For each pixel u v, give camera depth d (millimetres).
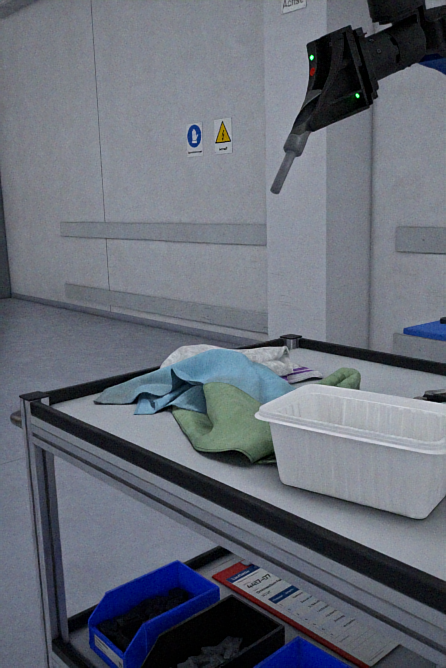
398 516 585
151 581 1030
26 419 915
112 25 6052
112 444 745
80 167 6842
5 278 8490
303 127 839
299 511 600
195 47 5278
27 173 7728
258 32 4765
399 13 856
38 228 7737
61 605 972
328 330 4160
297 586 553
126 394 960
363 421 684
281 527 556
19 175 7887
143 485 709
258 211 5042
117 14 5971
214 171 5339
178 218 5776
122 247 6495
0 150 8160
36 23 7048
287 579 561
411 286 4154
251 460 696
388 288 4283
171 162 5727
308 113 853
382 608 488
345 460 601
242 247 5234
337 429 587
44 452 928
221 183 5300
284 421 620
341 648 950
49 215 7492
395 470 573
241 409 761
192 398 890
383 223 4234
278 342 1235
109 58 6166
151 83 5763
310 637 981
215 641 952
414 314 4169
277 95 4137
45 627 980
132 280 6455
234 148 5129
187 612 954
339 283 4171
